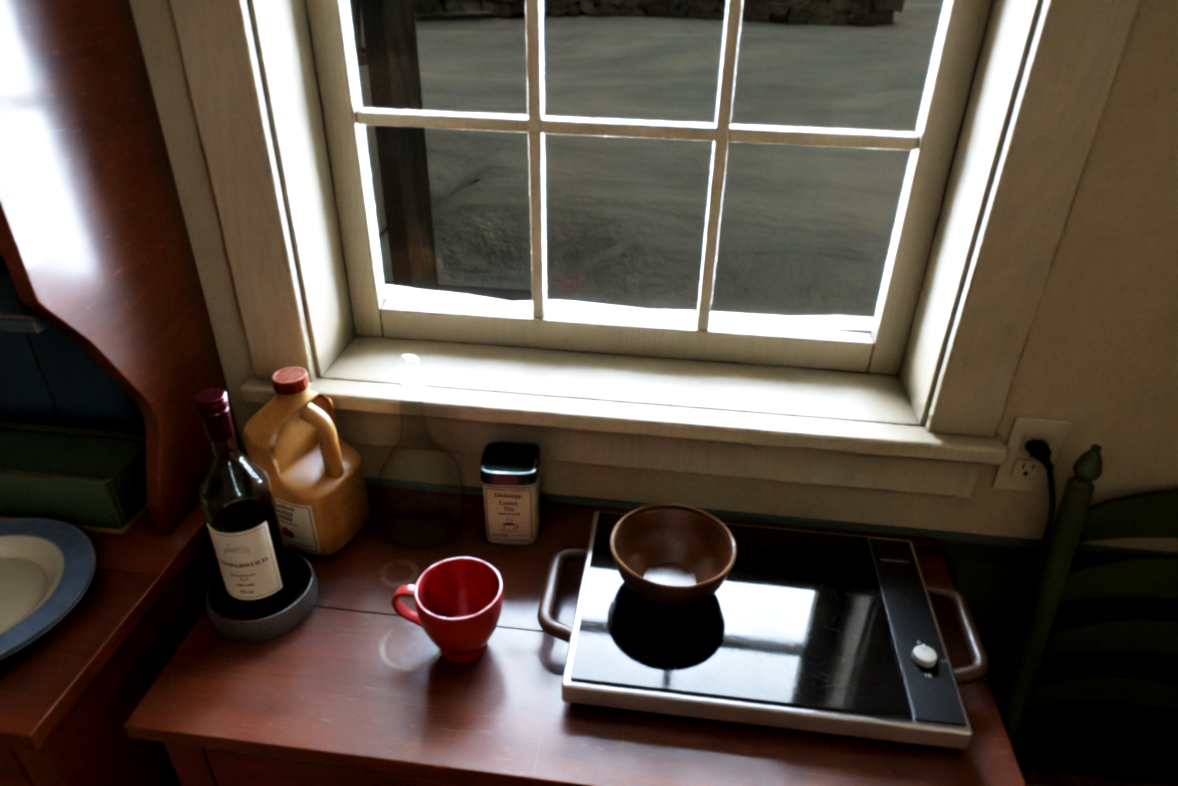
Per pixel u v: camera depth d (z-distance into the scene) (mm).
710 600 978
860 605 974
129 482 1072
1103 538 1074
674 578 998
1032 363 1001
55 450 1095
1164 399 1004
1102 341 976
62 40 823
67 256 852
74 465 1067
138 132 947
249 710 889
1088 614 1193
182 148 1002
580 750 853
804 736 871
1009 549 1145
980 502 1117
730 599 980
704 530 1017
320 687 916
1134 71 825
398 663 947
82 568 973
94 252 891
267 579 963
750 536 1078
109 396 1201
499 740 862
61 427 1133
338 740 859
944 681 882
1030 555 1146
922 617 961
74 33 838
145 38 938
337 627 992
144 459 1099
